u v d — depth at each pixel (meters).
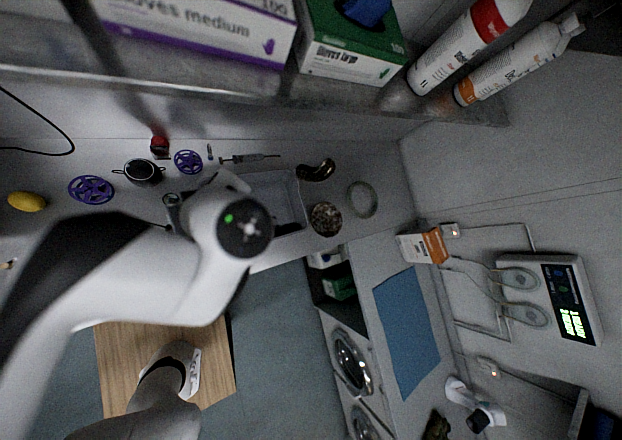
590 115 0.663
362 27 0.327
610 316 0.712
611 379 0.739
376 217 1.141
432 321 1.231
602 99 0.638
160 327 0.684
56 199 0.559
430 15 0.502
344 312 1.501
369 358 1.150
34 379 0.125
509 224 0.907
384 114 0.457
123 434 0.367
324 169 1.017
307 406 1.653
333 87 0.377
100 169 0.613
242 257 0.192
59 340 0.137
